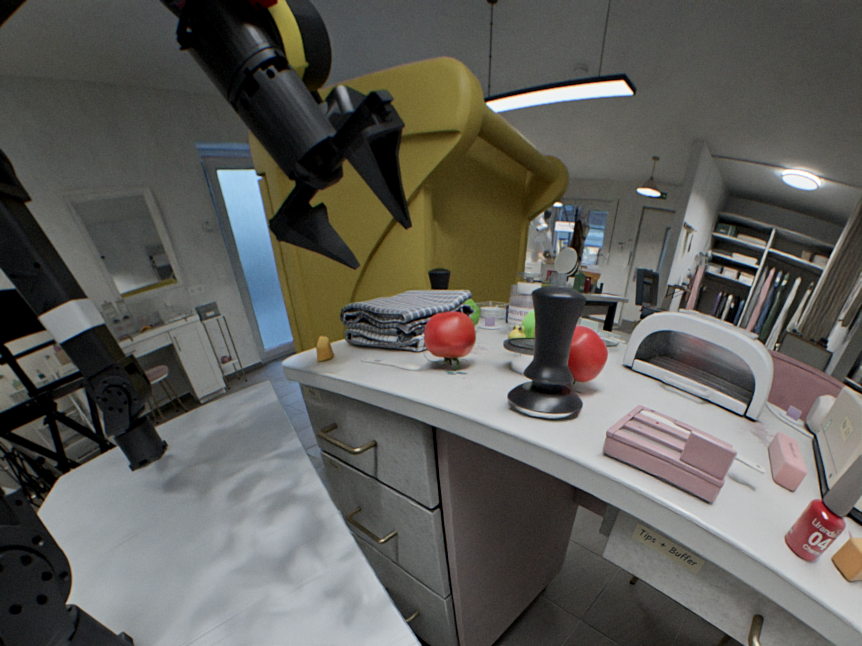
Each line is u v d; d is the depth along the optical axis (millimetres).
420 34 737
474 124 336
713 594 251
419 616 748
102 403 229
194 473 305
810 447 349
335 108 118
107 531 241
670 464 211
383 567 692
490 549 592
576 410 264
